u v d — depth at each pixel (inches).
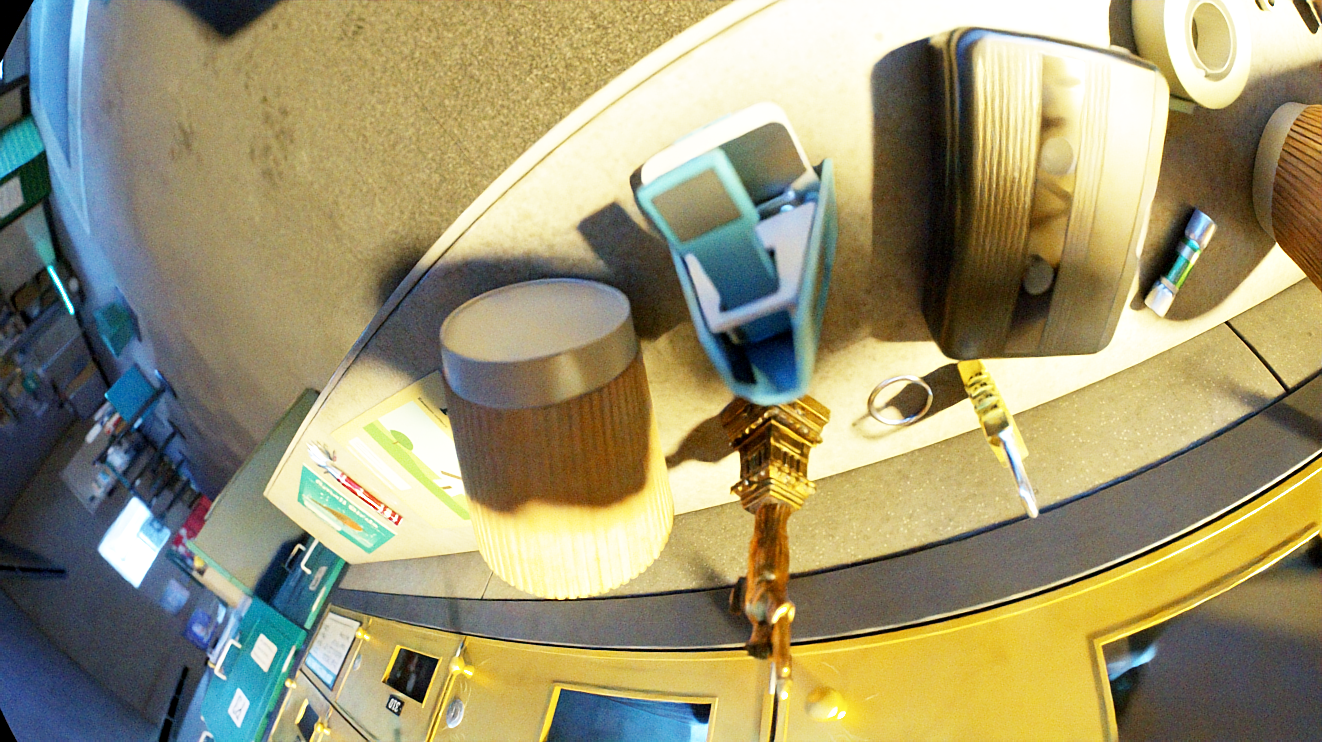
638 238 6.71
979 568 6.16
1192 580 3.36
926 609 6.28
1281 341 3.47
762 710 6.60
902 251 6.06
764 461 7.19
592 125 5.59
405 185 34.61
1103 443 5.90
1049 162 4.01
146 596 133.24
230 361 62.48
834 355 7.55
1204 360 4.93
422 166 33.20
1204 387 4.71
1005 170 3.88
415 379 9.93
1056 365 6.67
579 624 10.65
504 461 5.66
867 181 5.49
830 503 9.23
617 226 6.62
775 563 5.93
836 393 8.11
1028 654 4.67
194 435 108.03
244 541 41.69
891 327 6.97
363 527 18.90
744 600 5.97
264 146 31.62
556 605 11.69
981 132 3.70
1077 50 2.67
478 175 33.49
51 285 57.58
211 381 71.42
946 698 5.02
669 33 24.48
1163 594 3.63
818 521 9.08
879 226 5.89
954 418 8.00
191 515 181.90
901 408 8.07
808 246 4.47
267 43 23.38
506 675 10.61
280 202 36.67
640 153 5.79
